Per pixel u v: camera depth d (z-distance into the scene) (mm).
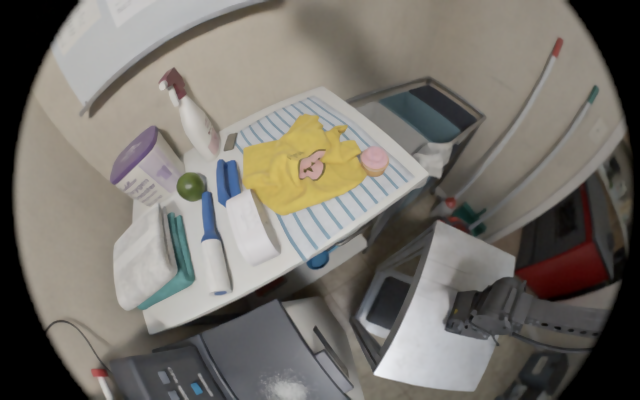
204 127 395
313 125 475
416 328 300
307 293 1082
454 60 661
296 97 585
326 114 521
